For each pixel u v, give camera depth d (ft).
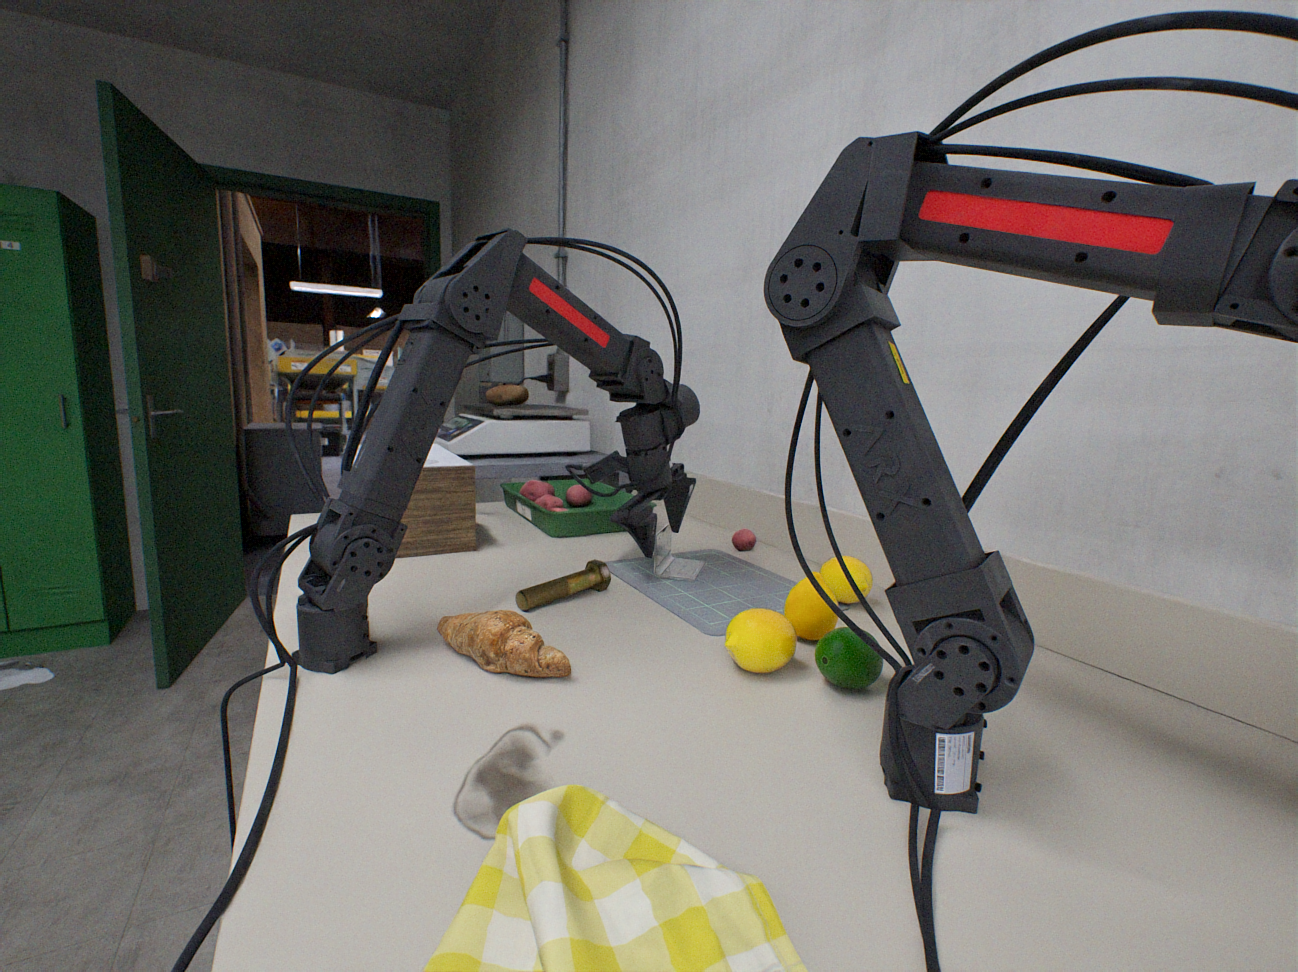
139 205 6.899
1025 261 1.115
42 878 4.608
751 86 3.527
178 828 5.153
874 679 1.778
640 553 3.231
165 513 7.385
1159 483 1.898
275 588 11.007
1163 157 1.851
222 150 9.404
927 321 2.588
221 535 9.310
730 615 2.371
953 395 2.498
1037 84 2.158
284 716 1.554
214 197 9.345
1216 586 1.788
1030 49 2.173
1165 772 1.466
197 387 8.489
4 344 7.520
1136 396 1.941
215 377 9.208
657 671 1.903
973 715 1.328
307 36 8.546
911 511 1.280
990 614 1.200
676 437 2.694
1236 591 1.749
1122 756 1.526
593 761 1.440
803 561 1.721
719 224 3.863
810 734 1.581
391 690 1.737
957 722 1.254
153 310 7.189
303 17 8.094
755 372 3.615
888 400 1.286
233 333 12.688
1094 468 2.055
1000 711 1.726
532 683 1.803
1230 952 0.991
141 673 7.763
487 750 1.470
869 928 1.014
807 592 2.102
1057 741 1.584
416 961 0.932
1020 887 1.109
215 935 4.185
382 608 2.351
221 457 9.389
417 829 1.205
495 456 5.041
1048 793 1.375
